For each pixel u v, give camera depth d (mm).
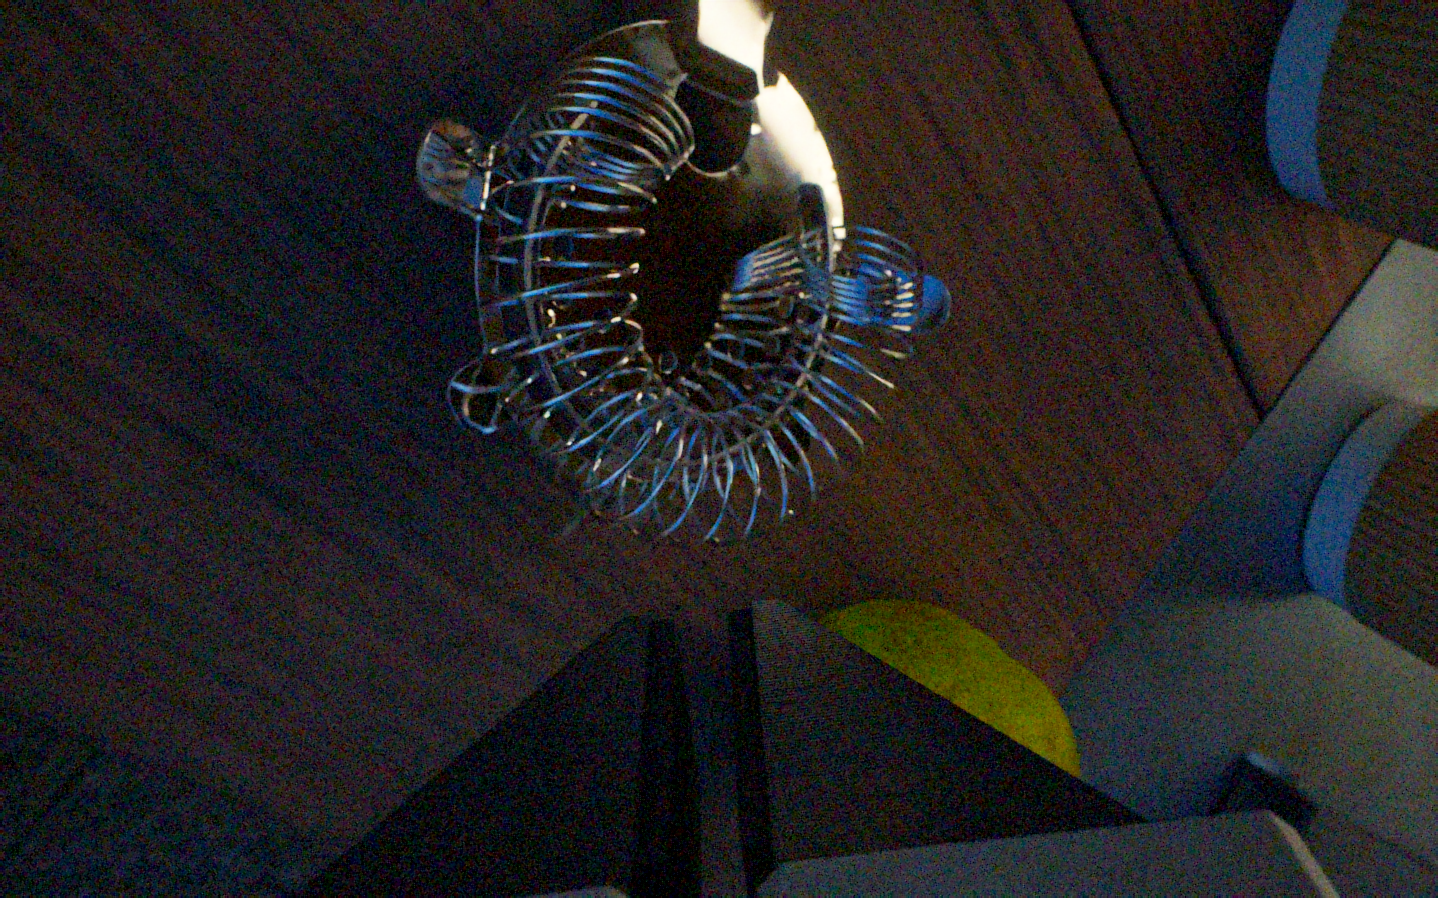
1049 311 303
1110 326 319
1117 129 295
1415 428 398
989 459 308
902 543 299
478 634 234
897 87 251
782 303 251
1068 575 346
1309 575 423
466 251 207
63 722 194
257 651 209
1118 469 343
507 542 231
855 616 257
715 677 276
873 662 91
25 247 170
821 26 235
